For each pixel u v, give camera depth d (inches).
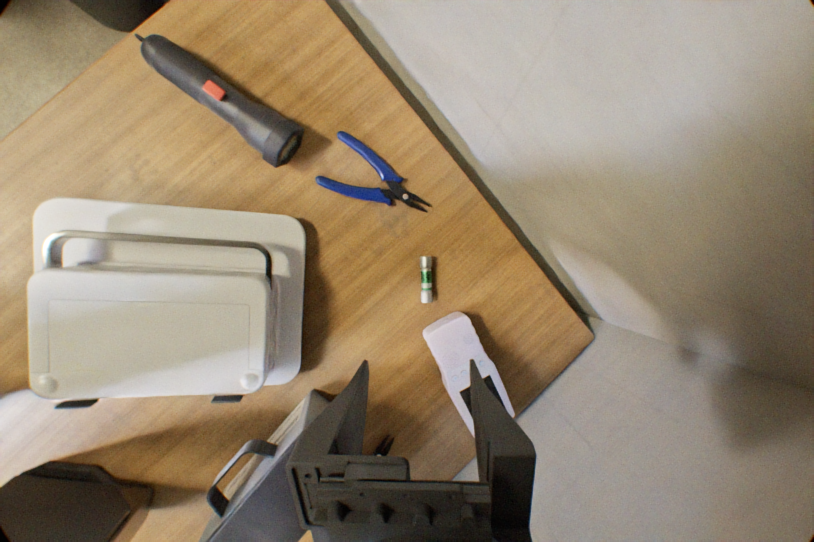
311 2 13.72
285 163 13.71
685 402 12.38
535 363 17.24
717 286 10.08
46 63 35.94
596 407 14.76
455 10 10.28
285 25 13.64
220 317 11.85
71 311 10.82
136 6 34.06
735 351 11.62
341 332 15.31
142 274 11.19
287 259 13.91
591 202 11.91
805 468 8.97
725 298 10.18
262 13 13.45
